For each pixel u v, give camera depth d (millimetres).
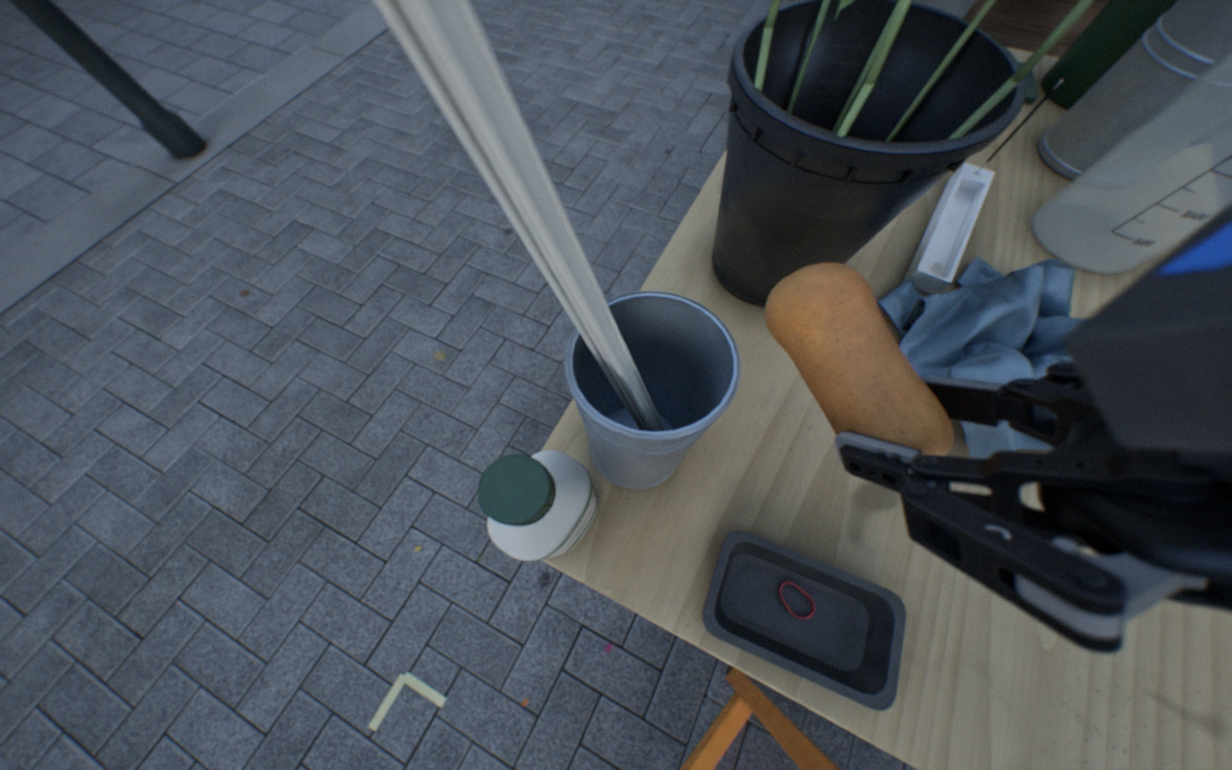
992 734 295
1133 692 303
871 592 314
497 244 1476
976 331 379
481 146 124
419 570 1027
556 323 1327
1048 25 727
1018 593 121
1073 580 105
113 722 911
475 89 96
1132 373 76
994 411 184
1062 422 159
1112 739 292
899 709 302
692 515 363
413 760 871
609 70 1911
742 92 269
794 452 385
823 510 362
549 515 219
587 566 348
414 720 899
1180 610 324
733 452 386
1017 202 511
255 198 1606
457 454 1151
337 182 1634
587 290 165
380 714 903
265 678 939
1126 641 316
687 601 335
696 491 372
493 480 187
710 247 493
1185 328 67
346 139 1747
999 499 143
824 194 283
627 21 2098
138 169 1695
